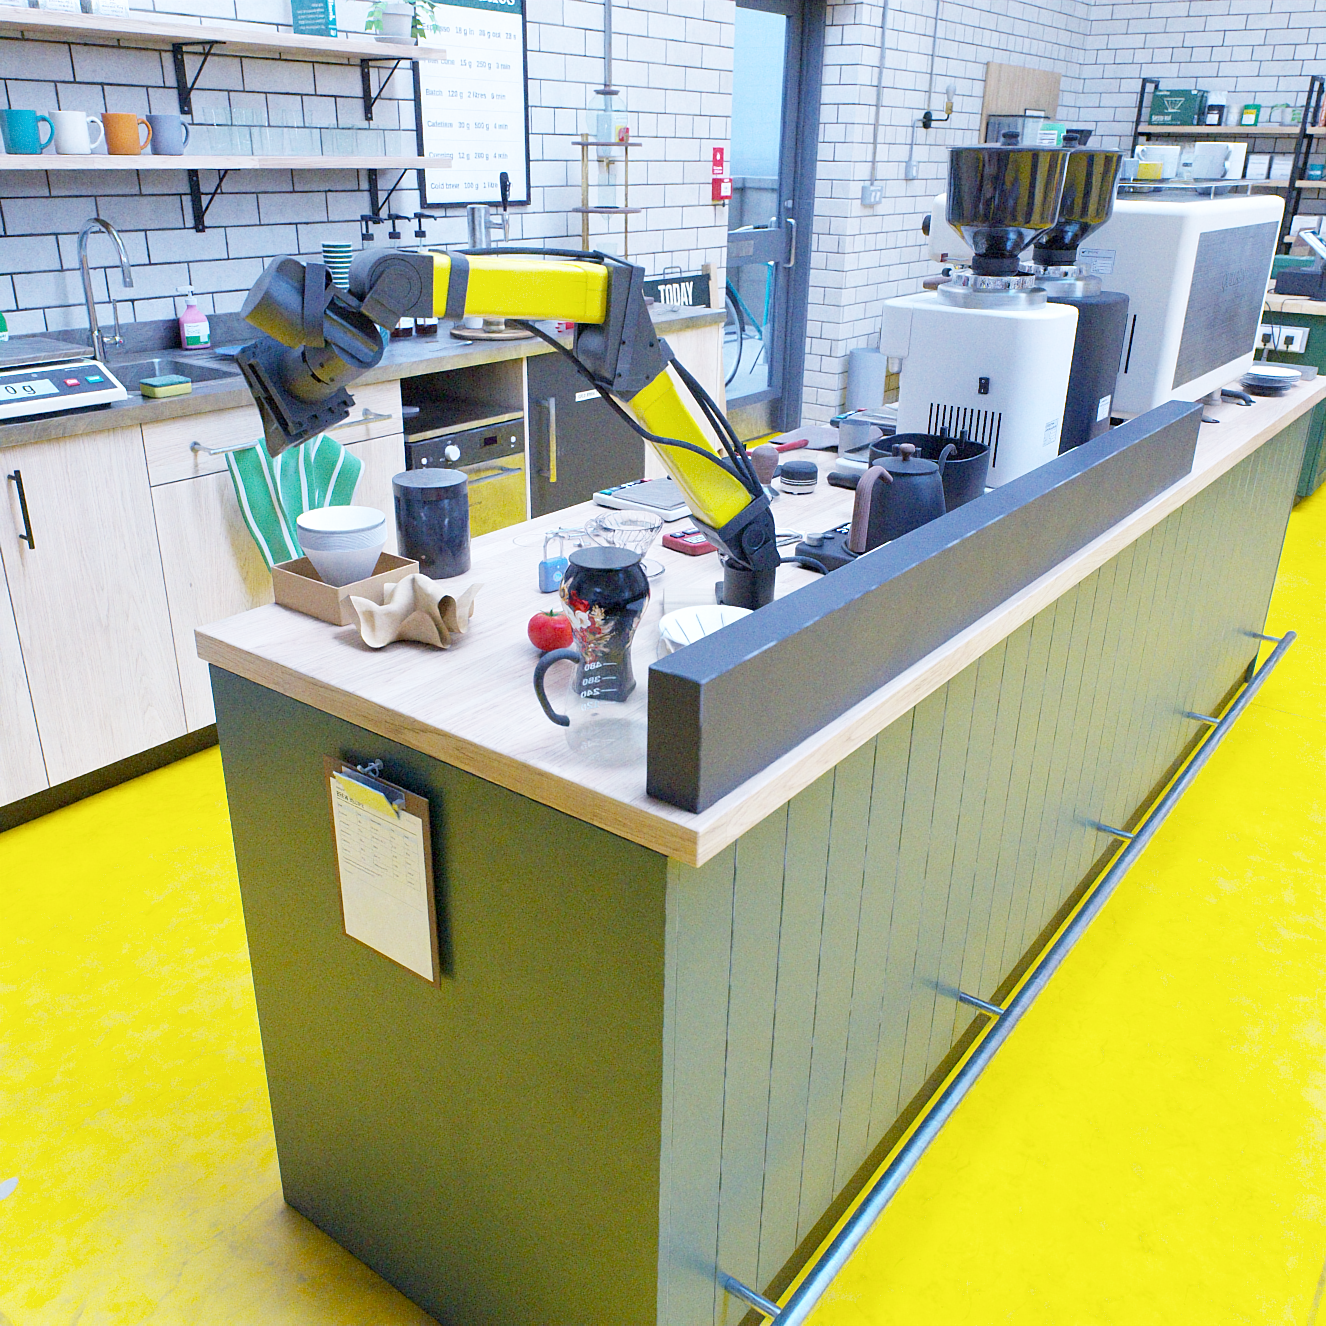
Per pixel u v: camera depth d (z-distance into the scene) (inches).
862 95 235.15
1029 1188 72.83
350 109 143.40
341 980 58.93
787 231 247.58
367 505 128.51
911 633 53.42
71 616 104.88
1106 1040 85.12
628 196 187.26
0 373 98.46
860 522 61.64
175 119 119.45
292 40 125.11
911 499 63.34
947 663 56.29
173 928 95.14
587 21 170.99
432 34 149.73
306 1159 67.35
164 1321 63.60
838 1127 64.53
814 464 81.38
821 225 246.08
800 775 46.49
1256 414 109.38
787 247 249.06
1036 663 72.33
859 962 60.72
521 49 161.93
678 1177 49.90
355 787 50.97
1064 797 85.66
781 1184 59.63
